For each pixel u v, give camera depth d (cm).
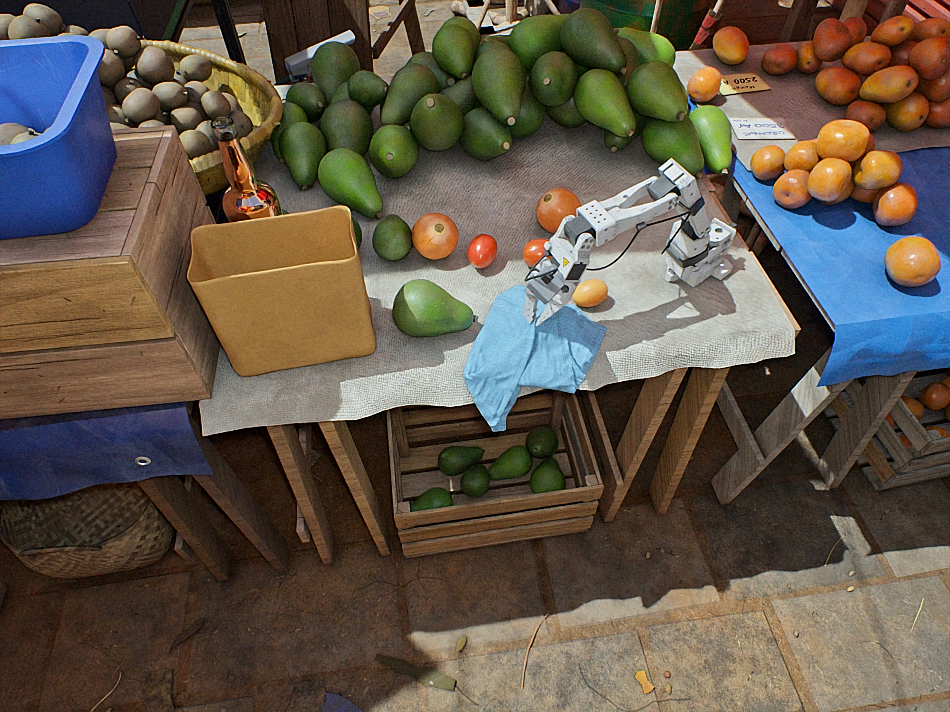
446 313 92.5
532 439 162.8
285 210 109.0
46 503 156.0
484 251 103.4
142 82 113.8
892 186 109.4
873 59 129.6
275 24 219.3
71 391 85.4
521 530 148.1
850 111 130.0
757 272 106.0
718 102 139.8
